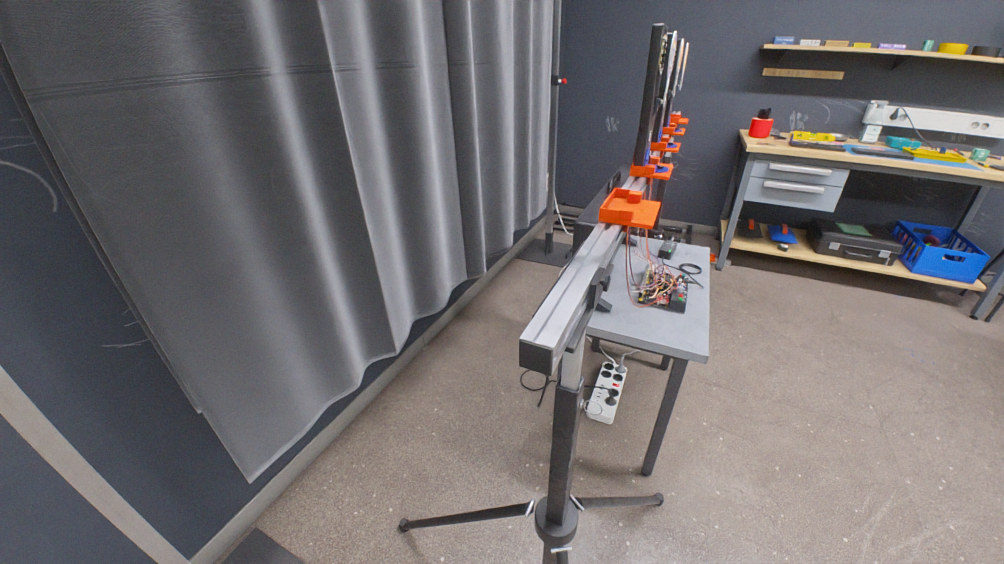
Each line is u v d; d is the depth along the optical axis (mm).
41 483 614
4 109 496
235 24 564
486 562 976
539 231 2860
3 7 345
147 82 485
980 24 1659
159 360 773
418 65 947
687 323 951
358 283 965
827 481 1133
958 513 1011
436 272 1240
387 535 1035
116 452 724
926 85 1872
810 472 1163
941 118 1871
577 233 848
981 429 1253
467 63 1130
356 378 997
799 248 2206
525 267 2376
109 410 702
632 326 945
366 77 840
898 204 2178
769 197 1995
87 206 459
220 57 568
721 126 2404
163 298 565
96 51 430
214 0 535
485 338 1783
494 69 1312
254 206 679
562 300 370
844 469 1164
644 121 675
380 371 1487
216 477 939
